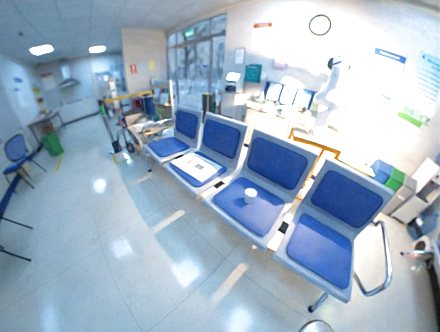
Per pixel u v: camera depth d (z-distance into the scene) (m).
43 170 1.413
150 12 1.712
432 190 0.680
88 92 4.078
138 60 2.951
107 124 1.772
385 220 1.120
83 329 0.315
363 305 0.496
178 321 0.537
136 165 1.775
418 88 0.620
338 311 0.522
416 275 0.476
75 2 0.668
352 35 0.896
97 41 2.392
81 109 3.872
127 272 0.725
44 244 0.626
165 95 1.513
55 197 1.073
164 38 3.083
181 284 0.737
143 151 1.545
